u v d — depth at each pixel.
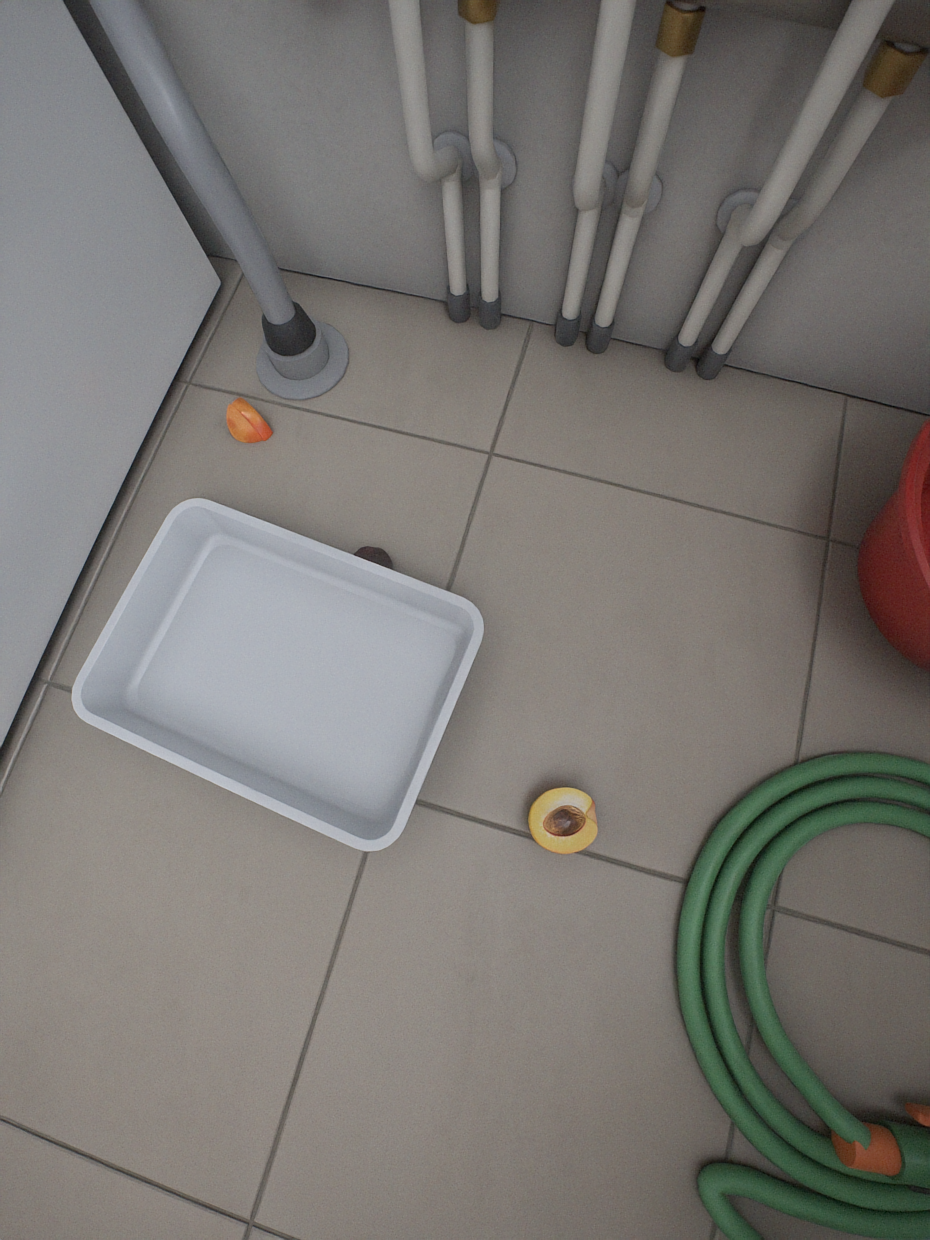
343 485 0.464
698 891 0.368
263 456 0.473
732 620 0.427
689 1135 0.346
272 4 0.313
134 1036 0.369
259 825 0.400
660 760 0.403
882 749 0.400
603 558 0.442
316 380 0.484
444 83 0.331
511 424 0.474
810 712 0.408
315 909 0.386
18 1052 0.368
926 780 0.382
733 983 0.366
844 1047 0.355
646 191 0.329
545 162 0.361
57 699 0.427
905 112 0.279
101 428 0.415
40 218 0.325
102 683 0.400
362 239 0.464
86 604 0.448
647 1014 0.364
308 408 0.484
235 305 0.514
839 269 0.371
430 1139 0.349
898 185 0.312
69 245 0.348
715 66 0.285
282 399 0.487
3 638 0.381
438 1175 0.344
